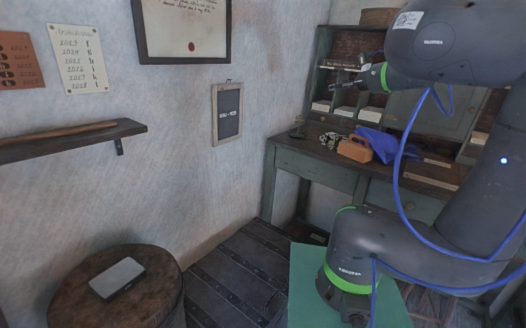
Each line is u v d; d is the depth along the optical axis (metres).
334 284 0.594
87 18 0.577
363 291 0.569
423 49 0.349
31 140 0.512
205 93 0.926
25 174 0.580
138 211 0.860
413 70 0.378
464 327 1.436
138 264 0.662
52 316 0.550
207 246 1.256
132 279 0.621
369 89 0.863
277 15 1.107
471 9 0.319
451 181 0.930
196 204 1.087
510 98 0.372
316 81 1.504
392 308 0.617
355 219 0.533
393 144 1.194
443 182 0.931
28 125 0.556
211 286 0.977
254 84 1.135
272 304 0.930
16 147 0.486
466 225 0.433
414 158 1.112
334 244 0.570
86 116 0.641
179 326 0.699
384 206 1.063
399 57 0.374
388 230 0.509
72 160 0.648
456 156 1.196
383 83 0.810
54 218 0.659
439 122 1.173
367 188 1.087
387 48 0.387
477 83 0.365
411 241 0.491
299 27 1.273
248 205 1.450
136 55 0.689
